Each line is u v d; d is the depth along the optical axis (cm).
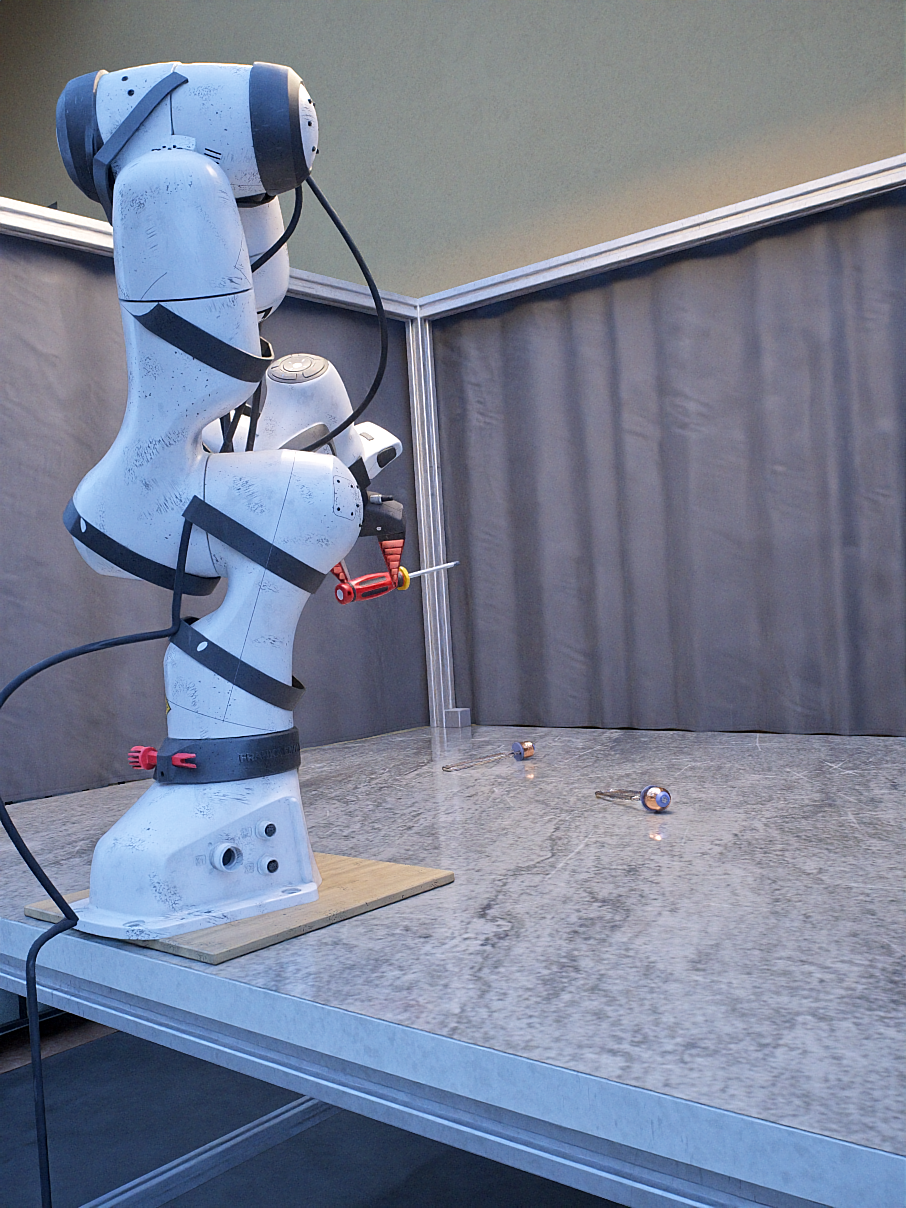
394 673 231.1
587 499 214.2
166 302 88.1
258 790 95.2
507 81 229.2
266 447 121.6
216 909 90.1
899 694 176.4
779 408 187.7
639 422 206.7
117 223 88.1
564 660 219.0
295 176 94.8
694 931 82.6
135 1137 238.3
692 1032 63.7
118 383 183.8
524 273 214.0
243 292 91.3
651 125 207.8
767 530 190.2
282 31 273.5
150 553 96.0
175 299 89.5
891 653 177.5
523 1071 61.8
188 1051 83.6
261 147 91.8
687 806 130.7
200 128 91.0
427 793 151.4
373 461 135.8
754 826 117.4
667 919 86.1
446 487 236.7
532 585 223.0
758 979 71.6
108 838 93.1
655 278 203.2
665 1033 63.8
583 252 205.3
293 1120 195.4
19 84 356.7
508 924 87.5
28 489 170.5
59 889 108.5
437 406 236.9
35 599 170.5
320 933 88.2
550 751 185.4
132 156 90.5
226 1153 184.2
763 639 193.3
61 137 92.4
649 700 207.1
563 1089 60.1
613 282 208.2
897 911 84.2
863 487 180.5
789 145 190.5
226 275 89.2
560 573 218.9
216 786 93.8
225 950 82.2
